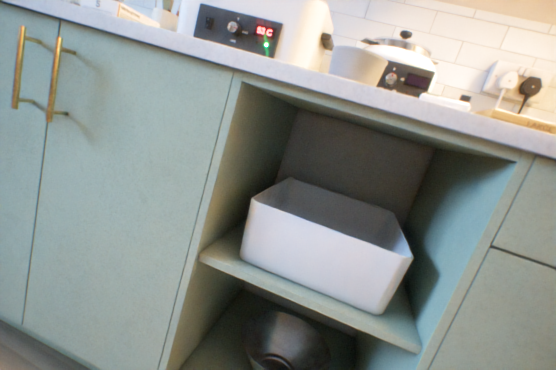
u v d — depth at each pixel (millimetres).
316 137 1103
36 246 775
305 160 1125
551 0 887
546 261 495
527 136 459
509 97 927
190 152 627
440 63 973
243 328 896
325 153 1103
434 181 892
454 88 973
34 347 897
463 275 529
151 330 722
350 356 1069
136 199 677
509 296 516
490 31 928
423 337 590
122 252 709
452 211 675
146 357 738
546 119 924
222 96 592
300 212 1036
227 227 802
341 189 1108
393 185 1061
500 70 905
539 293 504
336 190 1113
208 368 857
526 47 911
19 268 803
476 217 554
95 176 696
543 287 501
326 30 801
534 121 500
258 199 727
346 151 1084
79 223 729
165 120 630
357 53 549
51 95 642
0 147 756
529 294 508
